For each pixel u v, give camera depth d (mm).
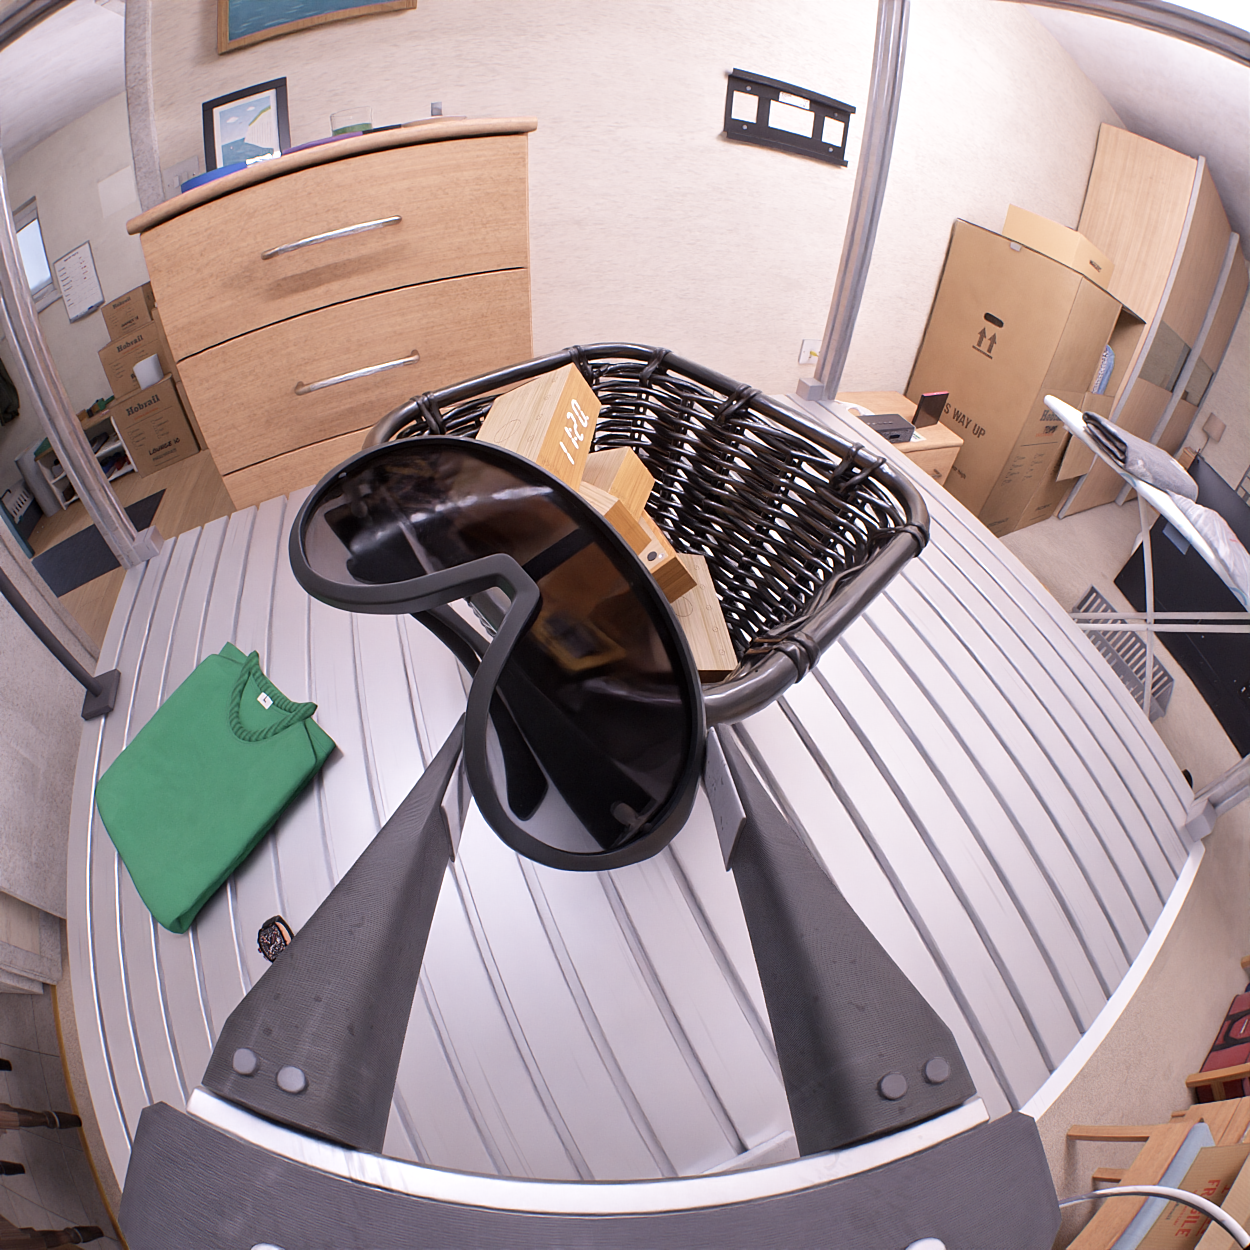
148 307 1550
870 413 1483
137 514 1811
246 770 372
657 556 366
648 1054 271
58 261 1074
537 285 1040
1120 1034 573
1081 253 835
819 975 62
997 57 600
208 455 2132
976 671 495
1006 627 542
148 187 433
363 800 385
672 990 304
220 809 341
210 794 351
